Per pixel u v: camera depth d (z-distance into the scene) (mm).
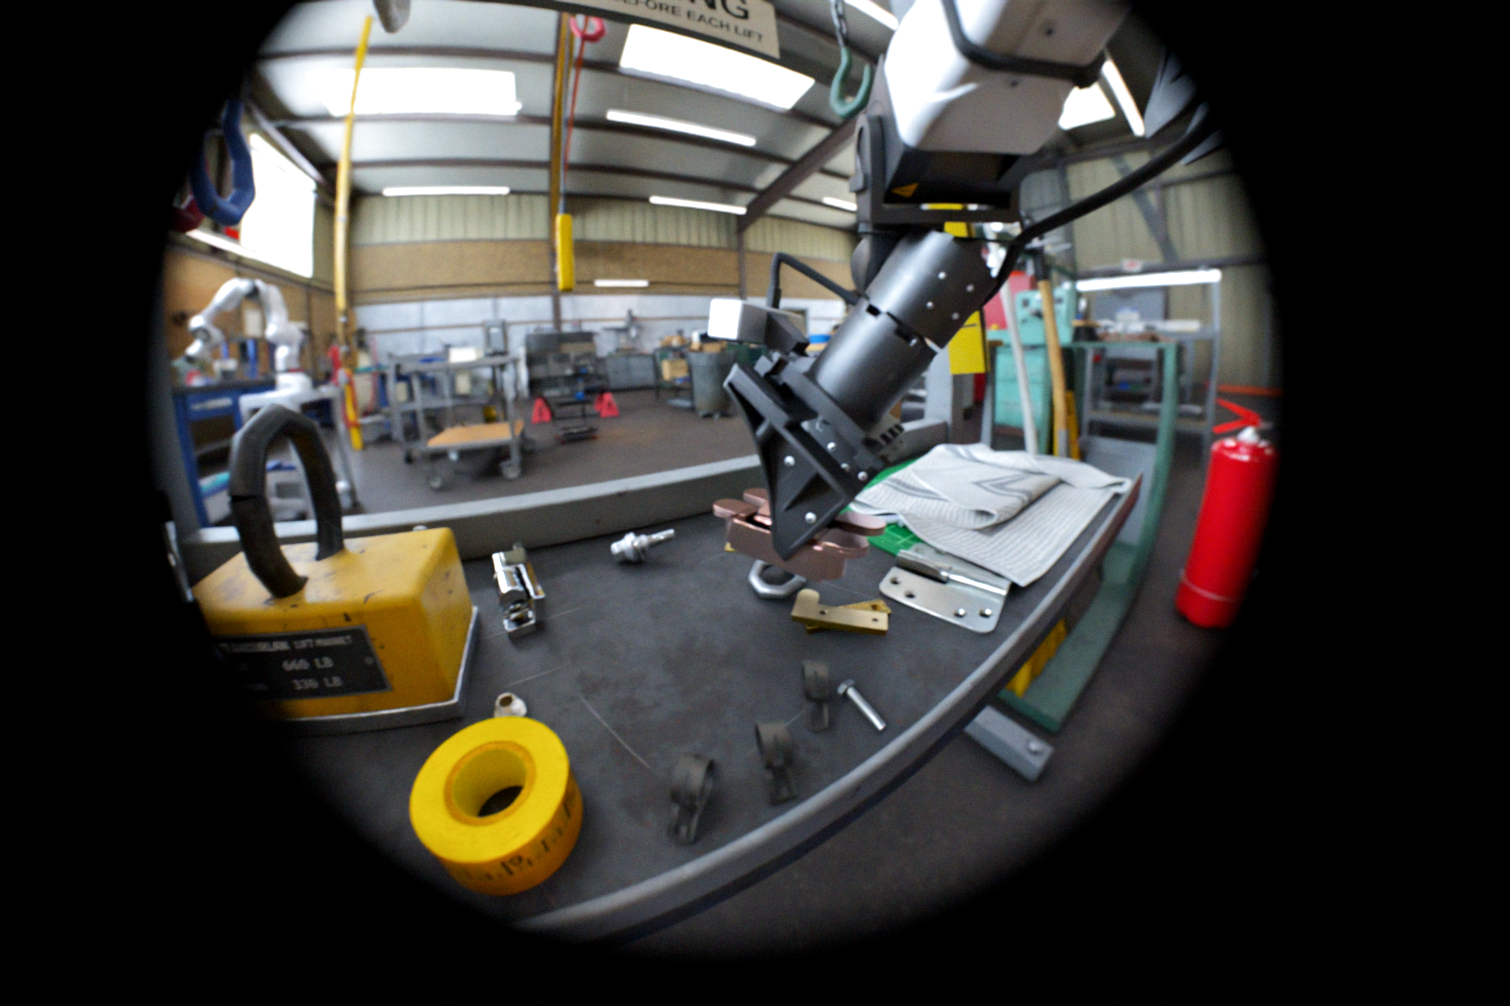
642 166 7299
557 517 355
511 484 2274
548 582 292
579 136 5986
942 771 497
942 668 179
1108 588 848
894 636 212
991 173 137
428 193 6650
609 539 372
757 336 239
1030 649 179
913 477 465
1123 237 5271
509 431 2557
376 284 6285
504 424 2859
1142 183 102
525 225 7682
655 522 402
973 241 161
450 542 212
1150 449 1083
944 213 157
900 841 391
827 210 10187
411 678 143
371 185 5875
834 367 202
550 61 4020
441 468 2622
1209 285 4018
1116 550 1016
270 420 132
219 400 1290
